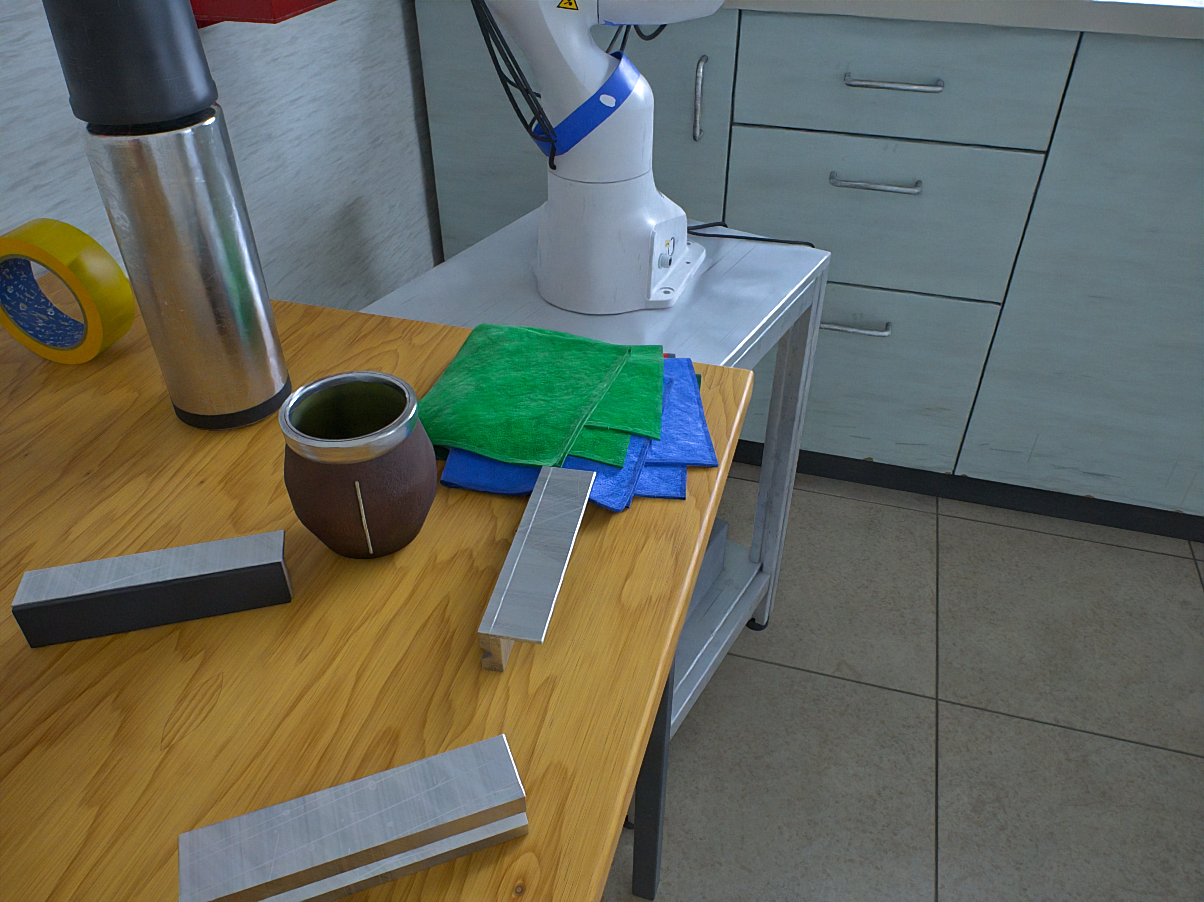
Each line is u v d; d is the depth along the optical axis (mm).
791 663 1425
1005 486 1693
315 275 1332
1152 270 1335
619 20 833
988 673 1408
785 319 1032
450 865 389
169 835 399
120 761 429
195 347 601
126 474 607
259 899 357
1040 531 1671
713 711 1353
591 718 449
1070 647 1448
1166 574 1580
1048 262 1372
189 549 506
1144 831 1194
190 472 608
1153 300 1359
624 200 918
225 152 560
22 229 668
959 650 1445
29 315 718
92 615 482
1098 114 1235
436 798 382
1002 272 1401
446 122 1520
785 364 1175
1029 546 1639
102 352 735
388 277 1546
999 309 1437
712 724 1335
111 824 403
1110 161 1265
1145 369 1425
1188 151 1230
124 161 524
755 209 1456
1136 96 1209
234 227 579
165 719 449
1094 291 1377
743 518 1703
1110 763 1277
